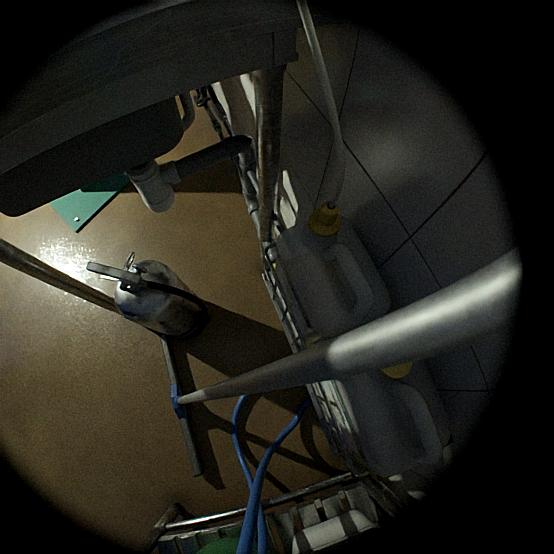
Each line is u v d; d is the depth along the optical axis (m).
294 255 0.544
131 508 0.798
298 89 0.424
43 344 1.056
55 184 0.403
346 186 0.401
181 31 0.203
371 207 0.356
